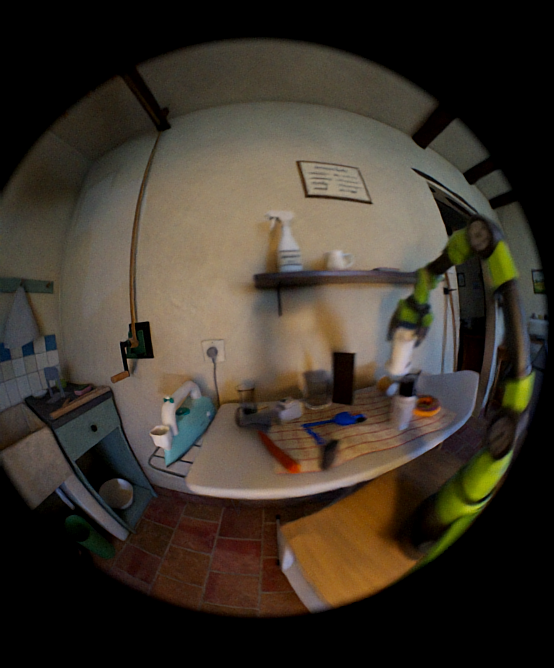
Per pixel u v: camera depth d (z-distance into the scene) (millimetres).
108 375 717
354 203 601
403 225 592
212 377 686
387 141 521
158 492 774
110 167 616
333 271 490
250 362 674
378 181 576
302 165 583
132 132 532
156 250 655
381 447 272
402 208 582
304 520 221
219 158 605
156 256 657
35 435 180
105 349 705
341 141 559
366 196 581
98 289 682
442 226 565
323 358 662
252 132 580
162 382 700
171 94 310
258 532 549
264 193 617
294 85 345
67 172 399
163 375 697
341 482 224
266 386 680
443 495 72
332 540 148
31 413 262
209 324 670
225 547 429
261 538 504
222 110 556
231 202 626
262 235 634
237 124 574
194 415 440
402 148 515
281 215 536
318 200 609
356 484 457
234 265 648
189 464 737
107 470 712
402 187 566
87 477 559
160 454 742
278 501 728
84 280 684
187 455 731
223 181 618
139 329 673
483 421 543
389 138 513
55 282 652
